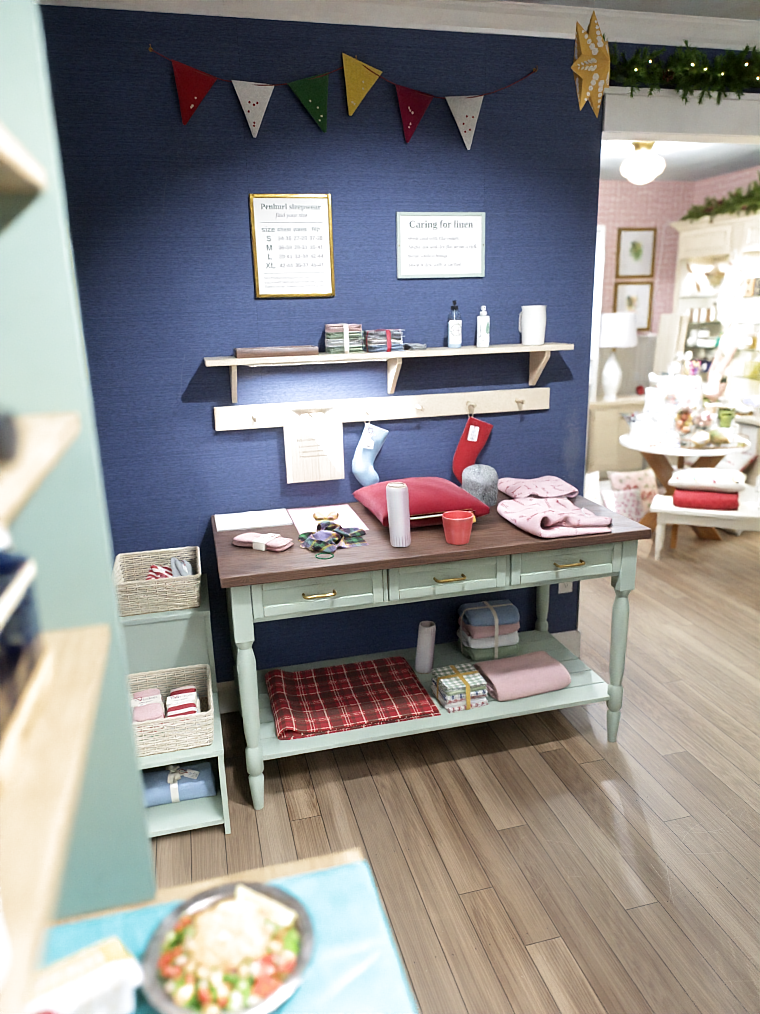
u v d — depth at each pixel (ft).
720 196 21.775
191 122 8.297
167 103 8.188
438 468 10.173
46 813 1.840
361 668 9.917
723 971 6.145
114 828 3.185
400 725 8.651
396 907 6.886
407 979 6.151
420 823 7.987
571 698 9.132
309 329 9.231
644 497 18.327
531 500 9.004
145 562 9.313
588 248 9.893
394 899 6.979
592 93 7.409
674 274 23.418
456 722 8.683
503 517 9.046
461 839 7.733
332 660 10.276
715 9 9.036
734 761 8.897
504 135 9.219
